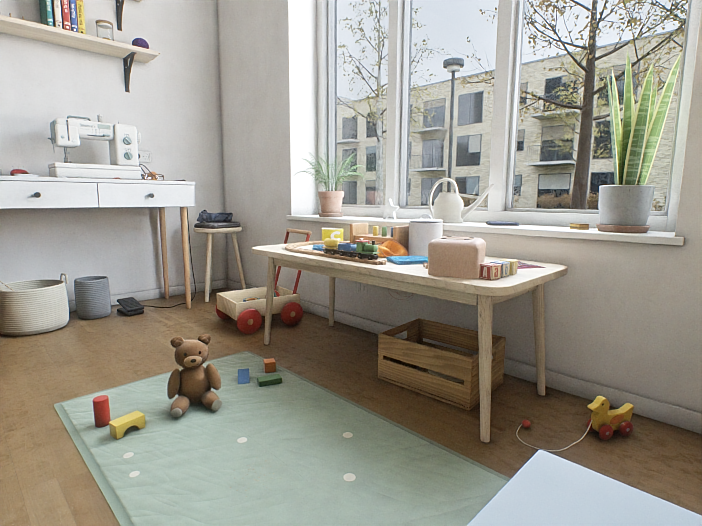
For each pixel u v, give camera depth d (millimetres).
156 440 1113
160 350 1788
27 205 1836
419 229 1487
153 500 891
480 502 892
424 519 844
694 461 1041
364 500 897
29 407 1292
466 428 1193
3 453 1058
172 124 2673
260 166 2613
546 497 169
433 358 1357
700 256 1135
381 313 2007
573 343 1396
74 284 2218
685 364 1184
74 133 2083
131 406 1294
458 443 1119
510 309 1542
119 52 2330
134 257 2602
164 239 2641
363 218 2117
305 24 2354
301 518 845
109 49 2282
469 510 869
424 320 1674
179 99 2686
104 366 1614
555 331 1434
